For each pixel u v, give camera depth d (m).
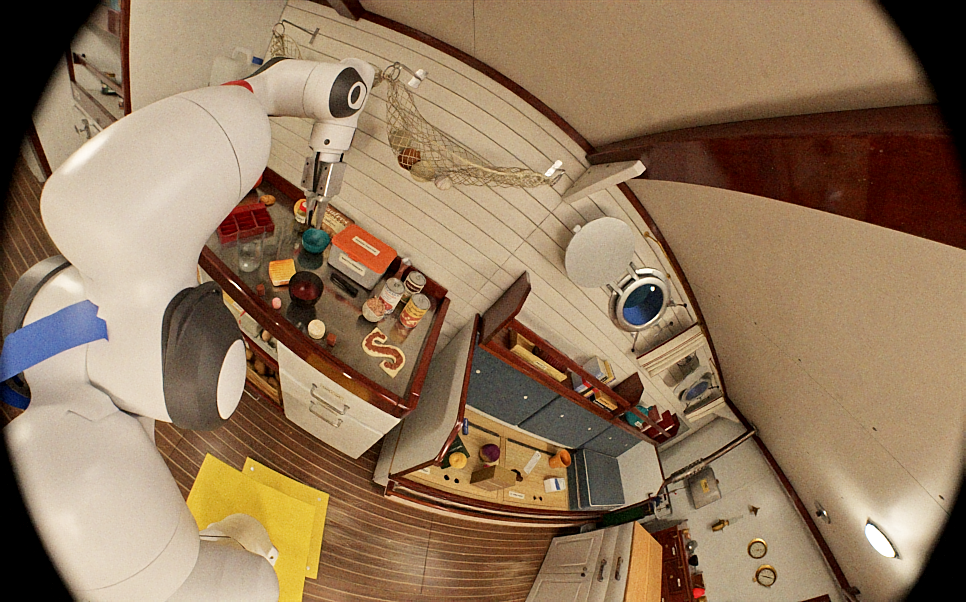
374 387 0.597
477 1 0.222
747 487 1.012
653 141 0.343
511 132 0.671
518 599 0.902
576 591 0.798
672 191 0.500
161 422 0.350
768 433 0.768
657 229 0.805
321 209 0.369
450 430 0.694
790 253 0.206
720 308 0.735
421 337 0.888
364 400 0.621
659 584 0.703
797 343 0.288
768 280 0.320
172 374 0.055
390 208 0.857
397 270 1.005
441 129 0.672
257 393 0.828
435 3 0.255
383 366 0.690
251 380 0.811
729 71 0.097
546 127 0.648
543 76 0.432
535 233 0.893
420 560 0.878
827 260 0.124
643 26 0.128
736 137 0.149
